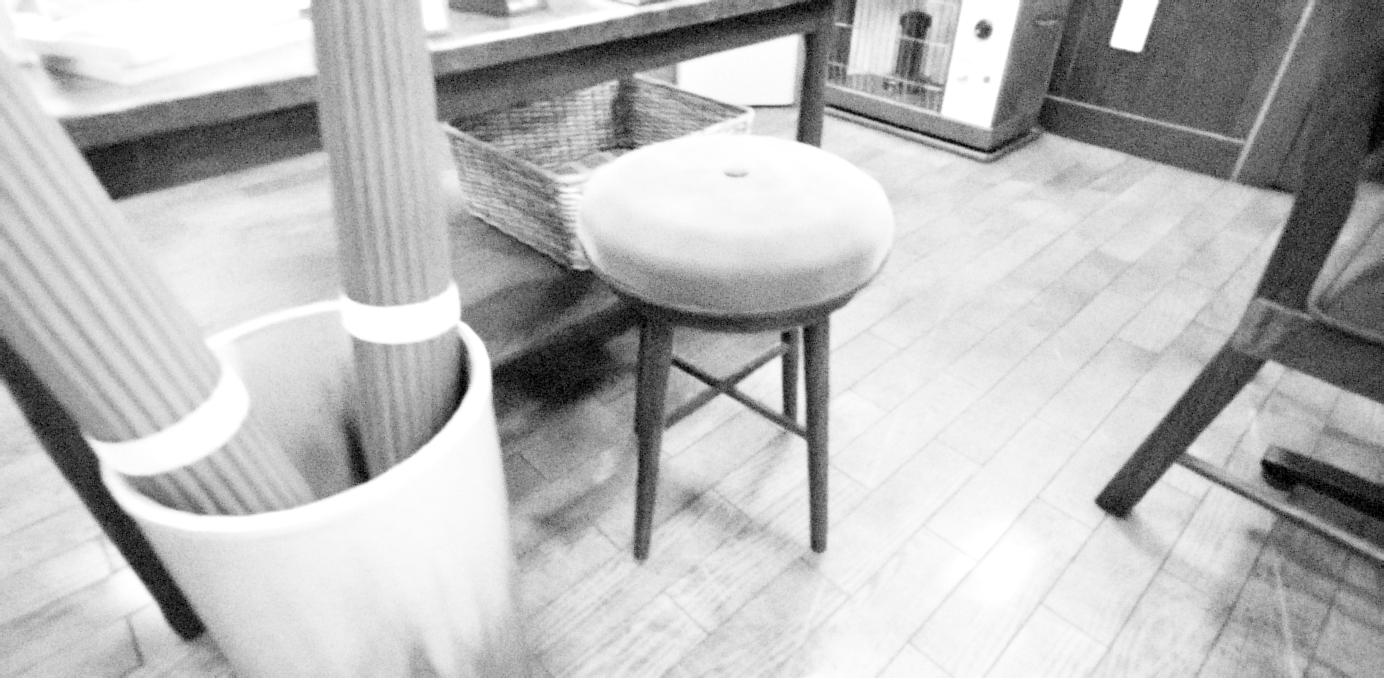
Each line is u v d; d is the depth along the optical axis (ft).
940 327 4.230
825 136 6.805
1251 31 5.565
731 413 3.599
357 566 1.452
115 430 1.263
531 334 3.177
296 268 3.627
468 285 3.508
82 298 1.132
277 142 2.134
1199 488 3.215
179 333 1.292
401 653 1.646
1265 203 5.665
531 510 3.083
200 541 1.332
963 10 6.008
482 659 1.884
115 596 2.726
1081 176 6.074
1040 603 2.737
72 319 1.134
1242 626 2.661
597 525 3.020
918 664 2.530
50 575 2.799
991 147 6.337
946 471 3.288
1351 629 2.655
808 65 3.702
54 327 1.124
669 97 4.486
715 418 3.568
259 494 1.496
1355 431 3.528
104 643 2.571
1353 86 2.038
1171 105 6.128
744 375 2.899
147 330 1.219
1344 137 2.092
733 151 2.546
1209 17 5.719
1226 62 5.748
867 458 3.352
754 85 7.306
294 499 1.588
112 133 1.751
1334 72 2.057
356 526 1.402
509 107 4.140
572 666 2.514
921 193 5.768
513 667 2.079
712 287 2.024
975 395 3.728
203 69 1.976
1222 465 3.333
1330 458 3.375
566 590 2.765
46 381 1.201
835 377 3.840
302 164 6.153
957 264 4.840
